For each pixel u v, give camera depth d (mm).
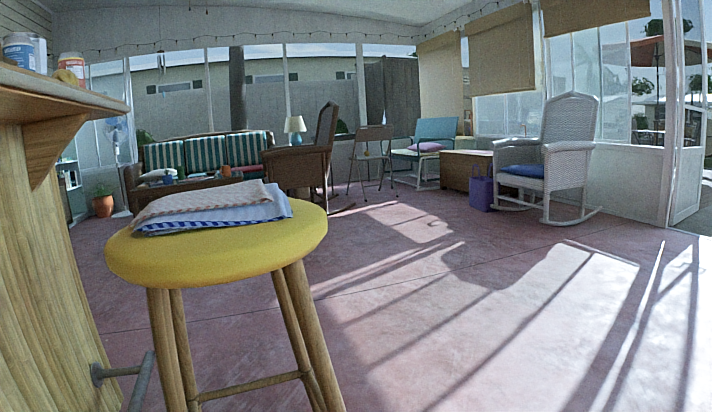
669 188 2151
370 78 6348
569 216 2751
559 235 2301
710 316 1084
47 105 471
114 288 1828
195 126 6016
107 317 1486
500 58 3592
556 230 2415
